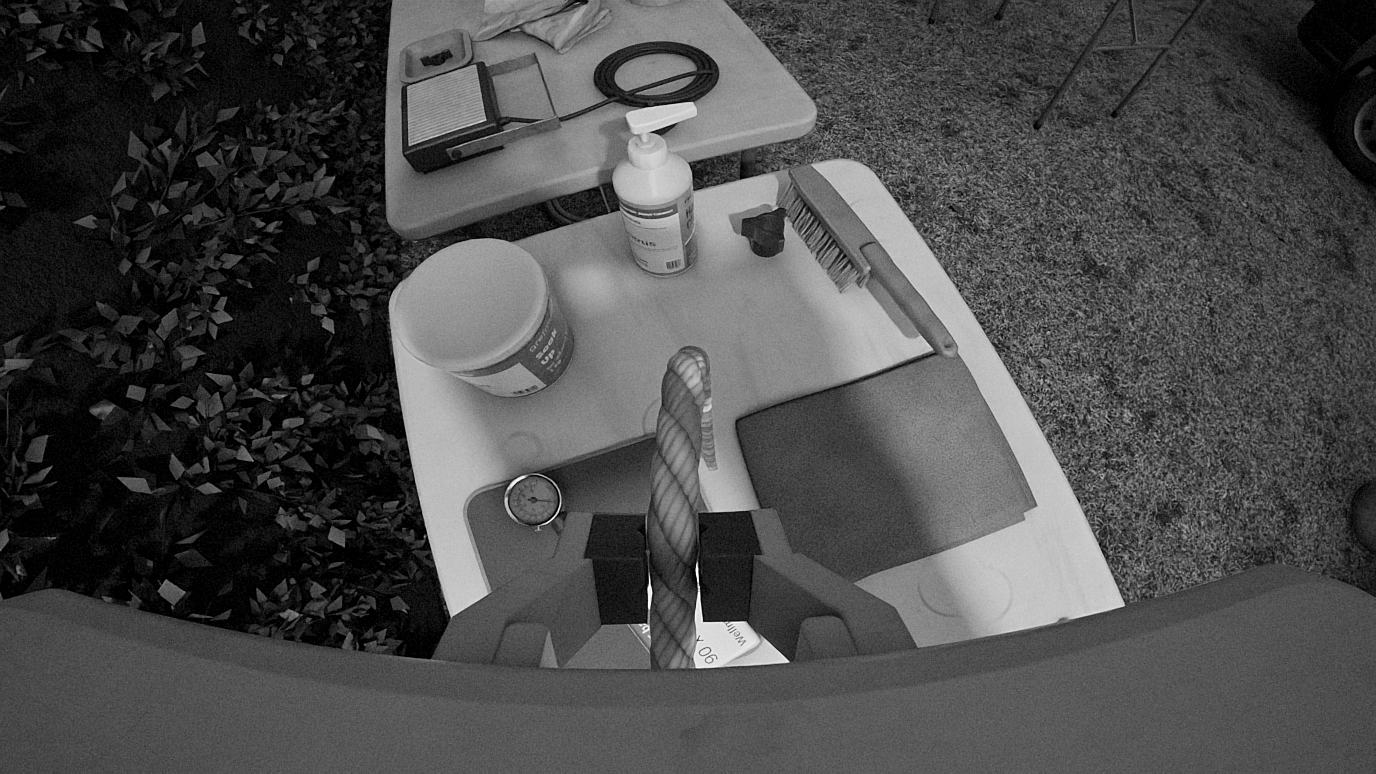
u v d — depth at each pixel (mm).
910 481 451
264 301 819
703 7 776
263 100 932
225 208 756
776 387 504
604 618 84
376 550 849
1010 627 402
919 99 1691
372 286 1201
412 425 498
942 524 431
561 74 709
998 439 459
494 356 382
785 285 549
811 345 520
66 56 413
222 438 589
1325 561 981
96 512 379
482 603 65
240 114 838
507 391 471
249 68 885
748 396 501
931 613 413
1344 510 1032
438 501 467
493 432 494
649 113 365
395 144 667
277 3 1031
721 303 542
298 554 682
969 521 431
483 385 447
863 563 421
